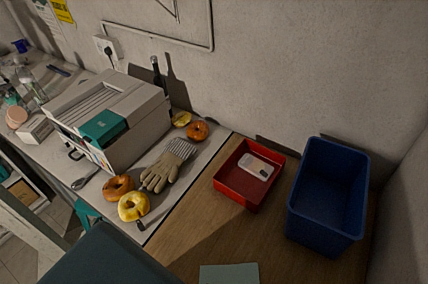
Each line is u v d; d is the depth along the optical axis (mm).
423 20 484
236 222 738
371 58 576
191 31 829
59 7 1186
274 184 818
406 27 505
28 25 1513
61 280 327
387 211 648
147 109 877
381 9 510
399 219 546
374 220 736
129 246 361
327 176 820
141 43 1012
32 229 1310
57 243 1485
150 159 922
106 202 795
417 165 557
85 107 890
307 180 834
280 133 888
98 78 979
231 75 850
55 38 1416
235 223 736
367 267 642
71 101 881
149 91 902
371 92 623
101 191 825
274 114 850
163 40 930
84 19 1136
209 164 898
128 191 796
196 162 906
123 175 821
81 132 765
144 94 889
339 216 739
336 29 580
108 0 964
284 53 692
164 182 808
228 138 1003
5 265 1598
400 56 541
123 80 962
